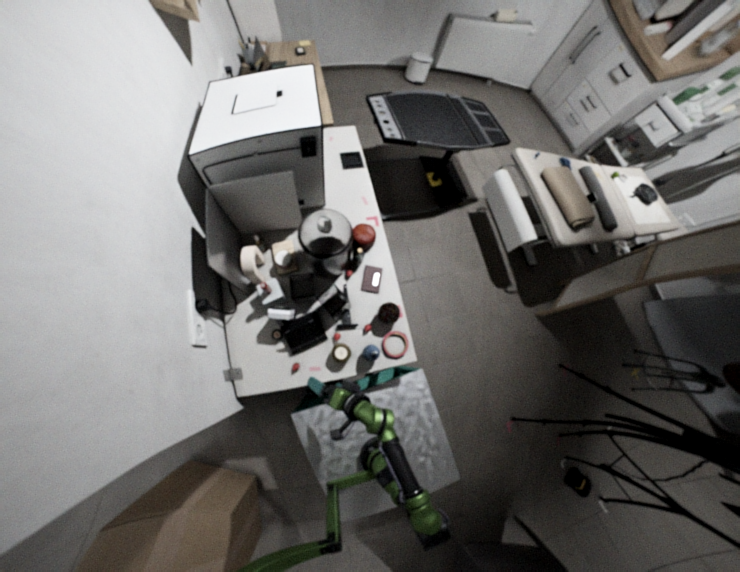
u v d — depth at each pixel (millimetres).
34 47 295
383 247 971
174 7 524
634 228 1415
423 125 1214
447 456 951
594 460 1617
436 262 1828
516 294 1863
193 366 569
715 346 1790
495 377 1688
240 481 1178
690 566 1532
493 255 1914
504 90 2670
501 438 1586
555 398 1709
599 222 1315
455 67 2315
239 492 1042
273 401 1468
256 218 822
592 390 1774
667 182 1776
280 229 932
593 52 1994
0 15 286
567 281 1823
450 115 1273
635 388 1816
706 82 1769
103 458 246
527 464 1553
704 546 1582
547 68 2360
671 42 1770
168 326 490
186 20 658
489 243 1935
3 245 216
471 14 1827
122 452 263
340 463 896
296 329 782
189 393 510
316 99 622
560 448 1612
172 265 549
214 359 709
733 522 1661
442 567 1281
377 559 1249
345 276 924
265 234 921
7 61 270
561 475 1552
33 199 238
